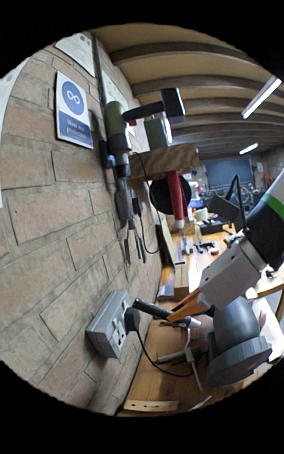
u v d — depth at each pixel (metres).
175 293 0.744
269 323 0.390
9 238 0.162
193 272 0.992
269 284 0.612
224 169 6.564
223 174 6.615
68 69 0.289
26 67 0.132
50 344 0.169
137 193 0.831
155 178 1.026
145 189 1.043
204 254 1.207
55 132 0.268
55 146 0.271
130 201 0.536
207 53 0.617
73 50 0.276
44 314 0.182
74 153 0.335
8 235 0.161
